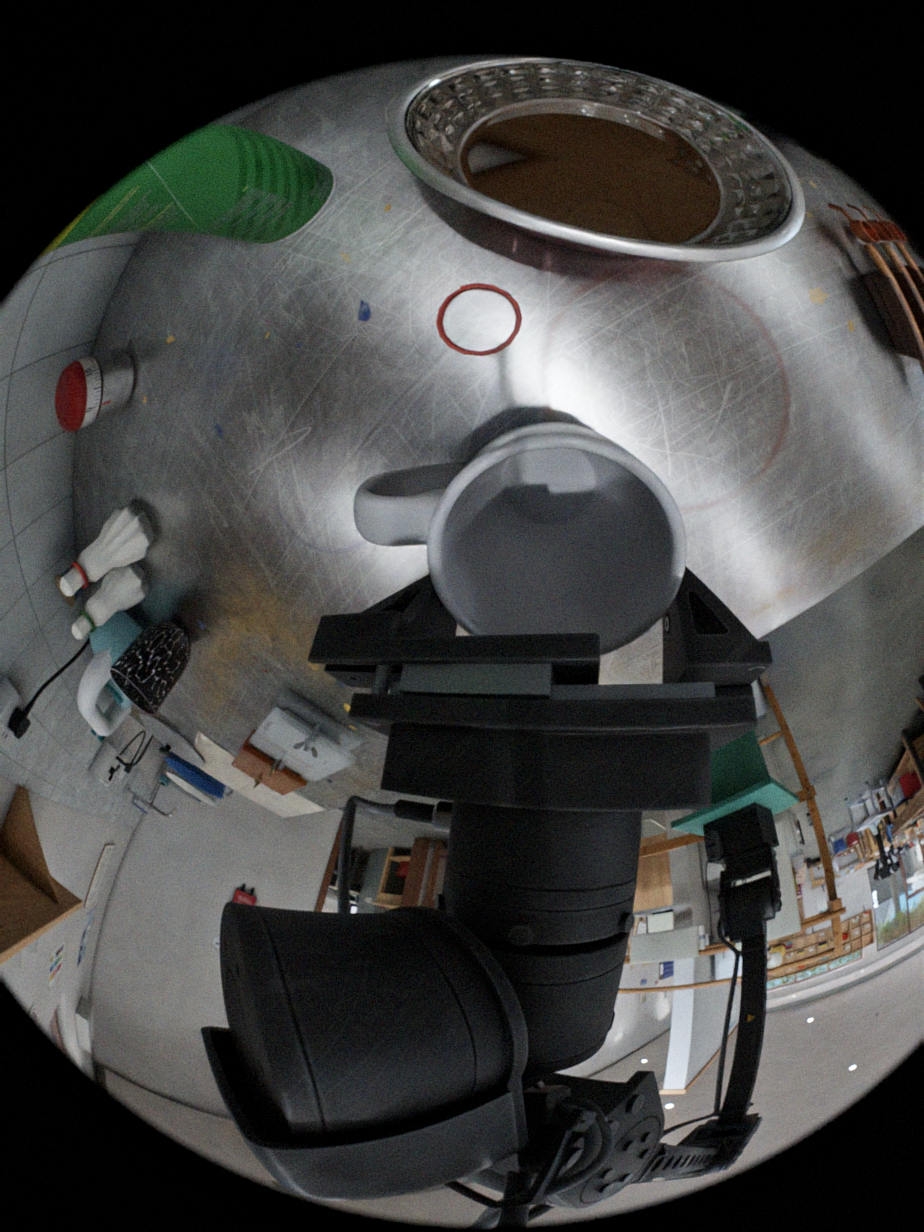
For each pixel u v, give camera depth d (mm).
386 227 86
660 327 115
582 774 74
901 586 883
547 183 62
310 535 223
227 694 388
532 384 149
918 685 1239
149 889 1298
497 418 164
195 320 107
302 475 193
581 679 95
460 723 83
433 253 100
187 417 158
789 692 1435
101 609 213
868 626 1074
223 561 244
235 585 260
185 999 904
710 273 84
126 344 100
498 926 64
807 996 2478
